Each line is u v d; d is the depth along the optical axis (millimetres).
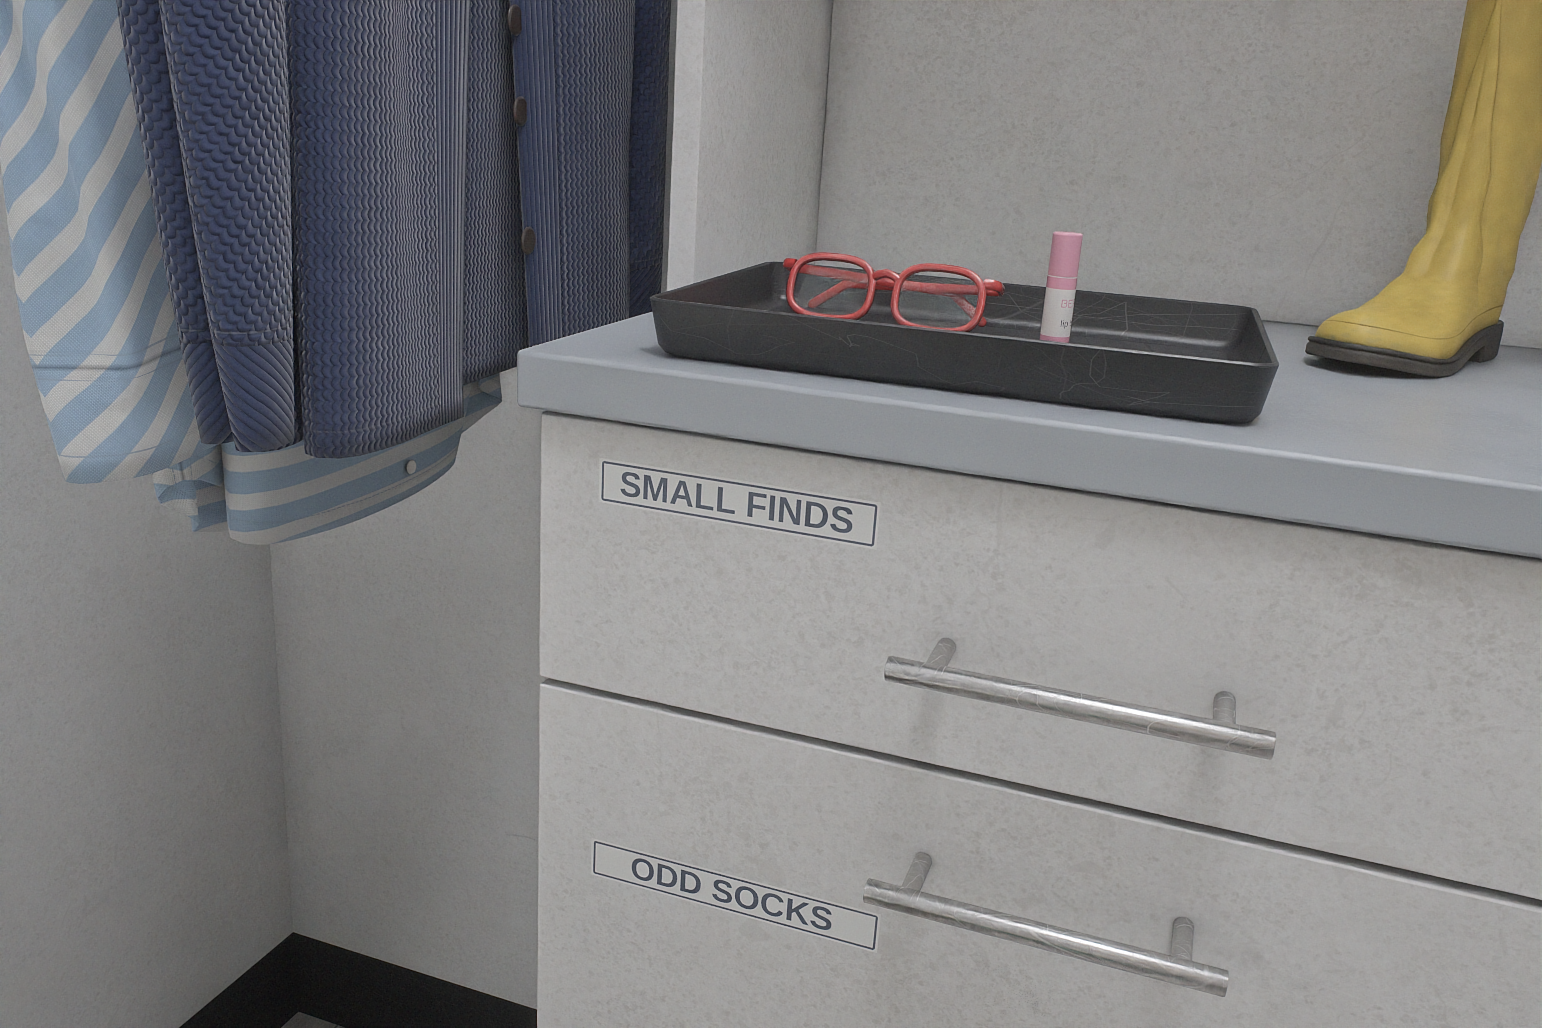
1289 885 581
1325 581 541
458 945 1346
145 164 614
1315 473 519
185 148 540
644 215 950
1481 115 729
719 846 685
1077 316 763
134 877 1186
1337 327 712
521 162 804
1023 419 556
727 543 635
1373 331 699
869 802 646
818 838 662
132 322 620
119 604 1118
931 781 630
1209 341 742
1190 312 744
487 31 779
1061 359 573
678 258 777
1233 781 577
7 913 1056
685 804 686
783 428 596
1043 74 910
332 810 1359
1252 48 859
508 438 1160
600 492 653
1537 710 525
